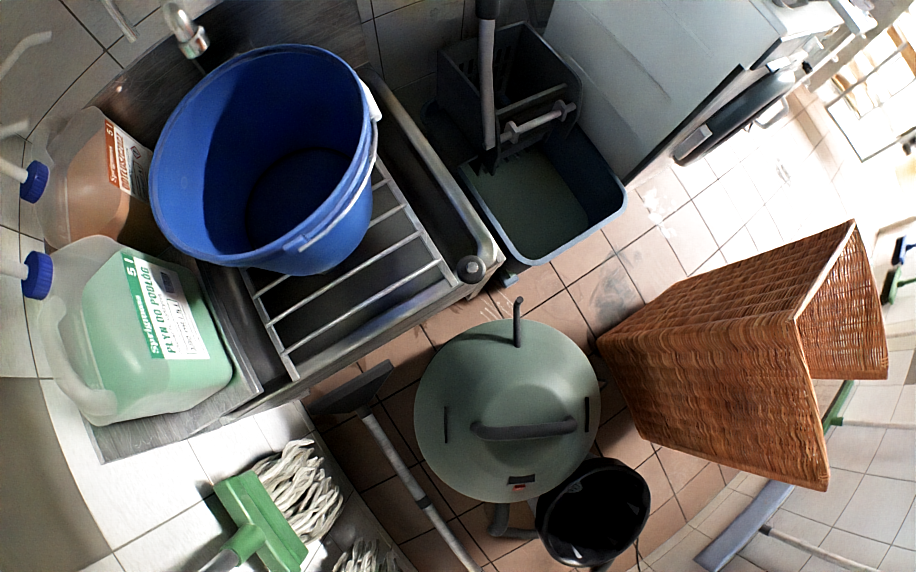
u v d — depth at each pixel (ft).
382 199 2.848
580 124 3.015
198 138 1.413
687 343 1.850
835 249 1.148
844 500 1.491
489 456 1.815
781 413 1.240
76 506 0.650
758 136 3.906
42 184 0.773
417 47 2.365
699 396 1.954
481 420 1.839
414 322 2.502
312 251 1.459
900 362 1.815
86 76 0.985
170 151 1.269
